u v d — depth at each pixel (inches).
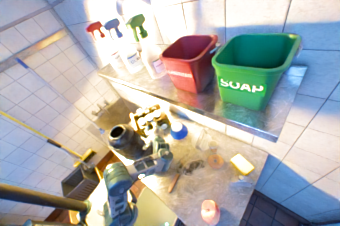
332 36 12.69
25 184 59.14
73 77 59.53
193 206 28.79
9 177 54.49
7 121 49.26
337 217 32.10
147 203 55.53
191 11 19.09
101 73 35.07
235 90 14.29
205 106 17.54
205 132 38.17
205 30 19.78
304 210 39.55
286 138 24.72
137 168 22.49
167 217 50.45
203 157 34.62
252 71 11.21
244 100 14.64
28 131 54.27
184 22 20.94
